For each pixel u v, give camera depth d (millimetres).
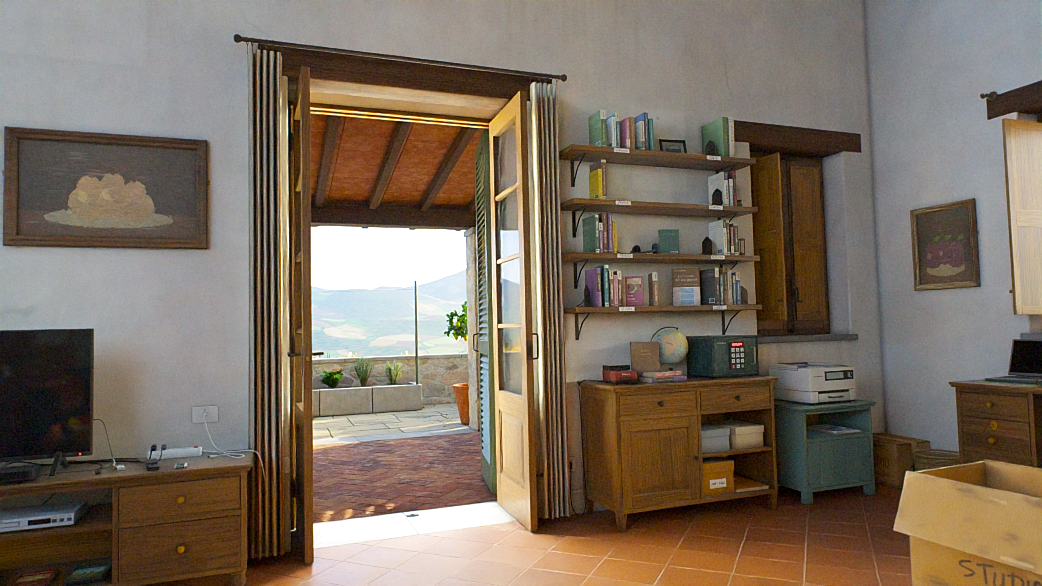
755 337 4184
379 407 9184
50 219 3164
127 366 3249
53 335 2927
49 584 2777
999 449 3554
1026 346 3839
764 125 4725
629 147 4063
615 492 3678
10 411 2857
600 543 3477
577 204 3929
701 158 4221
